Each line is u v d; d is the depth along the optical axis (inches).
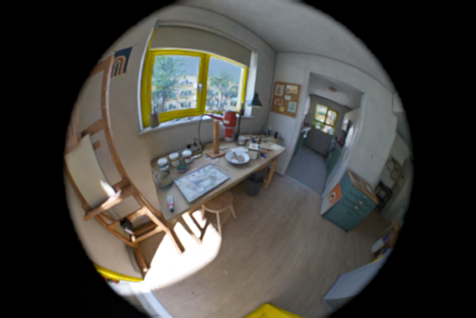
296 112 53.46
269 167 85.47
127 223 14.06
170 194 18.82
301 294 10.90
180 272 19.61
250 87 47.87
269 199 57.92
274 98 59.61
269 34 20.20
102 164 11.56
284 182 72.22
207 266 24.99
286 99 54.22
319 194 62.21
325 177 82.95
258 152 40.36
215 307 9.23
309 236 36.18
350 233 28.65
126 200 22.38
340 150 60.67
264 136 61.93
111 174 15.51
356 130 29.39
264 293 15.64
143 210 20.36
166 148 31.16
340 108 89.54
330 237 32.25
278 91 55.13
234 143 45.71
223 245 33.99
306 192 64.13
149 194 31.31
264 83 50.12
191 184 21.96
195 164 29.25
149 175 29.21
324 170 95.14
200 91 33.43
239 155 35.09
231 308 9.56
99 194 6.58
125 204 22.05
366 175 28.07
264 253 31.63
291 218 46.71
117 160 11.29
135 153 22.16
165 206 16.09
